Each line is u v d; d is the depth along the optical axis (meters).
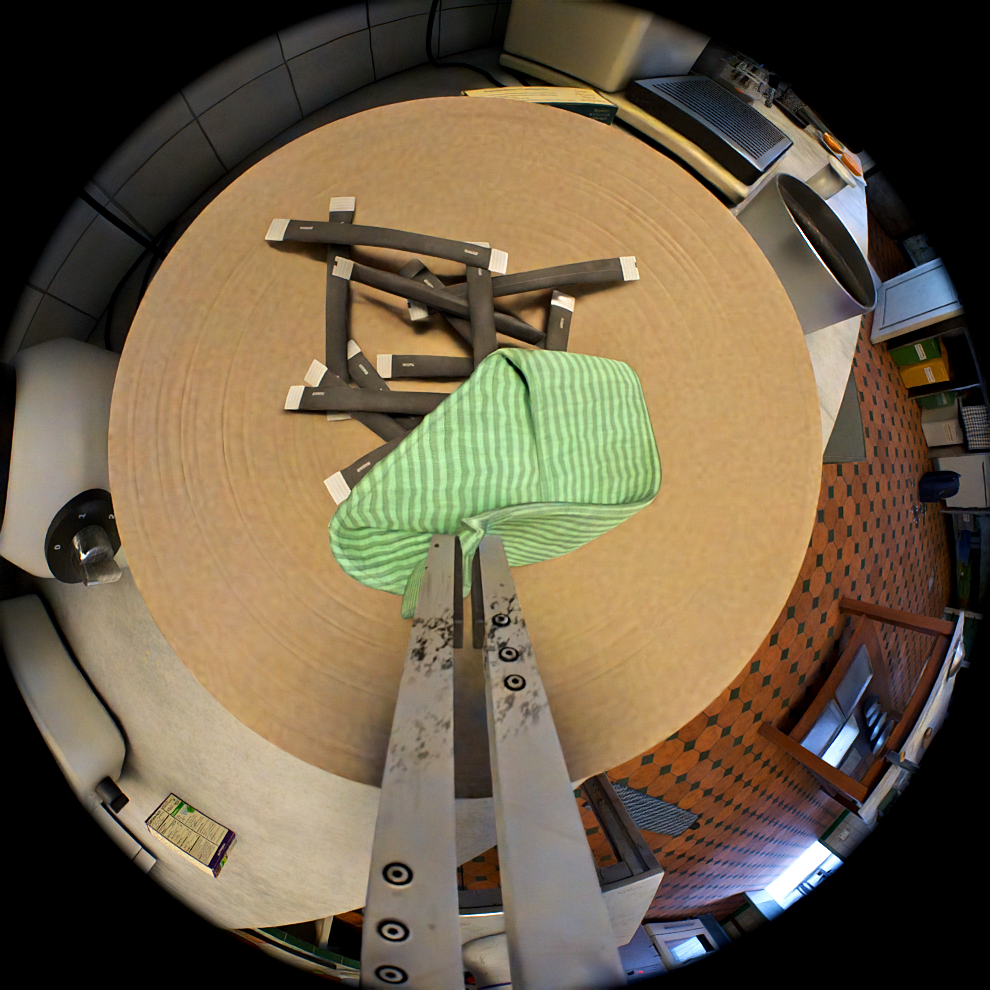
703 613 0.136
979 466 0.806
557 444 0.156
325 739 0.112
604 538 0.173
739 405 0.148
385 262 0.166
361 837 0.226
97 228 0.122
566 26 0.131
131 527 0.102
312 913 0.214
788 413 0.132
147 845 0.186
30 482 0.081
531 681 0.059
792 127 0.299
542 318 0.192
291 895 0.214
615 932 0.275
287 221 0.125
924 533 1.420
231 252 0.120
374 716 0.125
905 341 1.161
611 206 0.145
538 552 0.156
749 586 0.130
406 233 0.140
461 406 0.144
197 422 0.130
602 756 0.116
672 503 0.163
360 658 0.139
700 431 0.160
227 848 0.184
